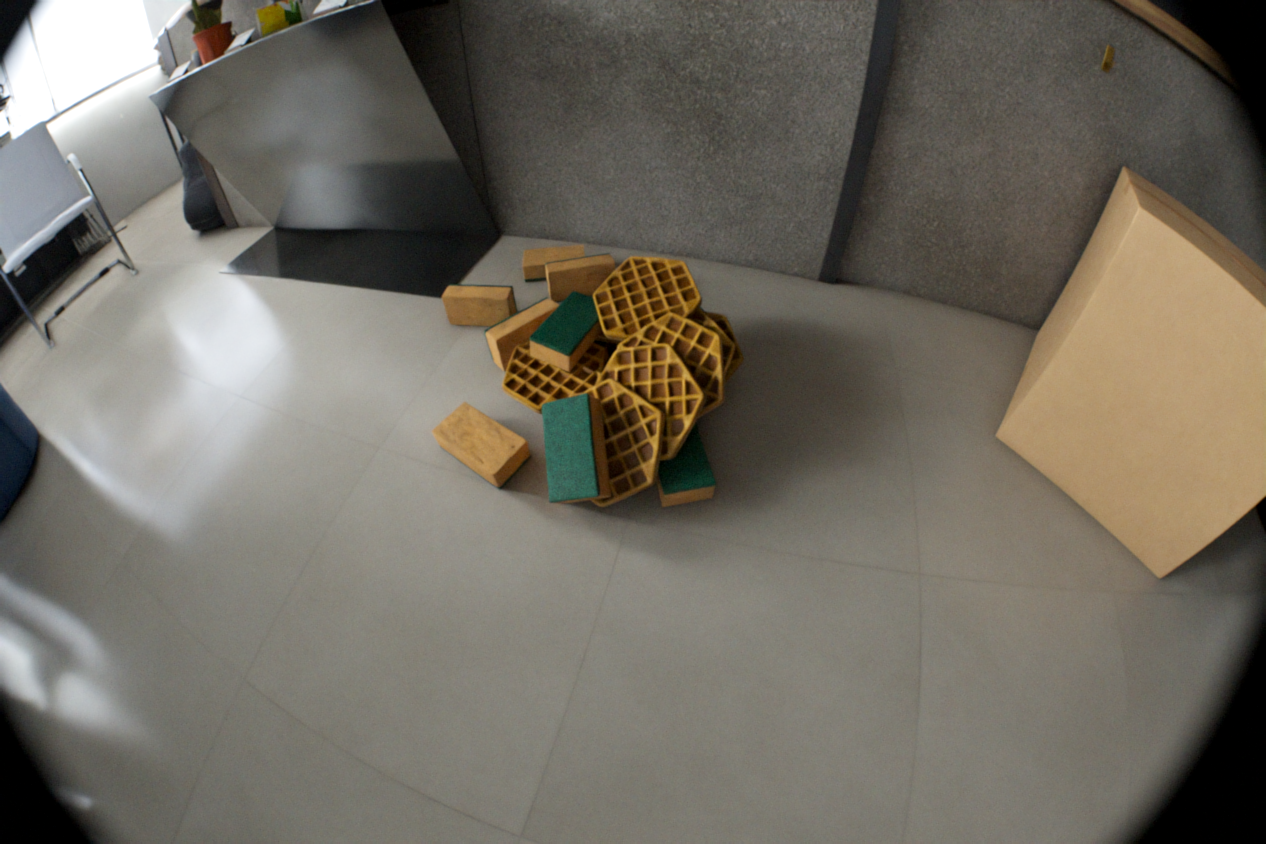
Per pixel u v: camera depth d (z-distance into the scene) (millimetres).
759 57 767
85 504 638
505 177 1131
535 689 511
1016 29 539
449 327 994
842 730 451
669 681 516
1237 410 303
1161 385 423
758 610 574
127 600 517
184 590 553
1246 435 291
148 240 1678
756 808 397
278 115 897
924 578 579
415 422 811
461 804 403
